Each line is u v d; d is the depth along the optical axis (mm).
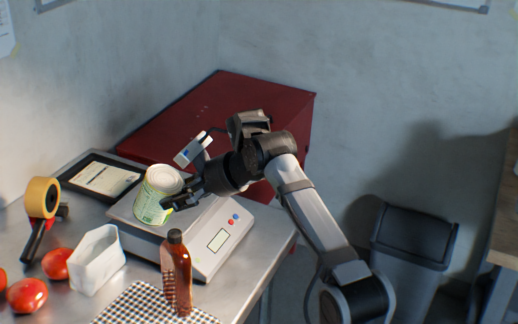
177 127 2019
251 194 1918
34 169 1626
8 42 1417
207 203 1422
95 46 1727
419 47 2085
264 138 864
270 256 1424
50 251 1341
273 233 1500
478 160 2192
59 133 1683
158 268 1372
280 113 2141
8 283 1311
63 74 1631
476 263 2418
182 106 2158
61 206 1512
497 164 2165
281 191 807
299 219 785
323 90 2352
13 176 1558
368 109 2300
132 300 1278
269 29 2329
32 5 1457
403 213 2262
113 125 1922
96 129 1842
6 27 1399
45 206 1387
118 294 1295
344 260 735
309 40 2271
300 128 2241
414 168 2334
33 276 1333
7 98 1464
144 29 1937
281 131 885
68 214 1534
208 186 975
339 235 765
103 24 1733
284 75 2402
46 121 1619
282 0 2241
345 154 2453
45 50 1541
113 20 1772
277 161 840
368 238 2616
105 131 1890
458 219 2356
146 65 2007
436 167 2287
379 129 2321
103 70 1793
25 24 1452
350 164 2466
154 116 2149
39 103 1574
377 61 2184
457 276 2494
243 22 2368
